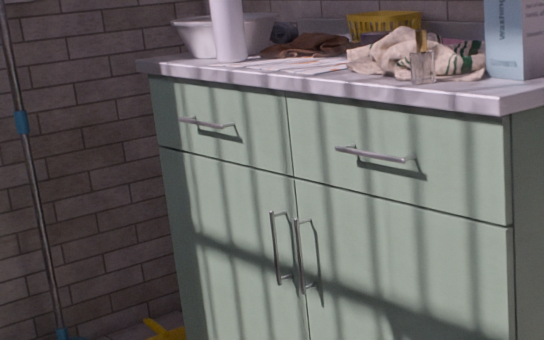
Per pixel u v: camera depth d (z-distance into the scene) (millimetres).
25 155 2365
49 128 2501
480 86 1428
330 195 1726
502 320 1465
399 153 1549
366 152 1555
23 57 2419
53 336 2615
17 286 2517
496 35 1476
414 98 1455
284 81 1706
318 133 1705
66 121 2531
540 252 1480
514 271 1446
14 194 2466
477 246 1465
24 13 2401
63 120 2524
